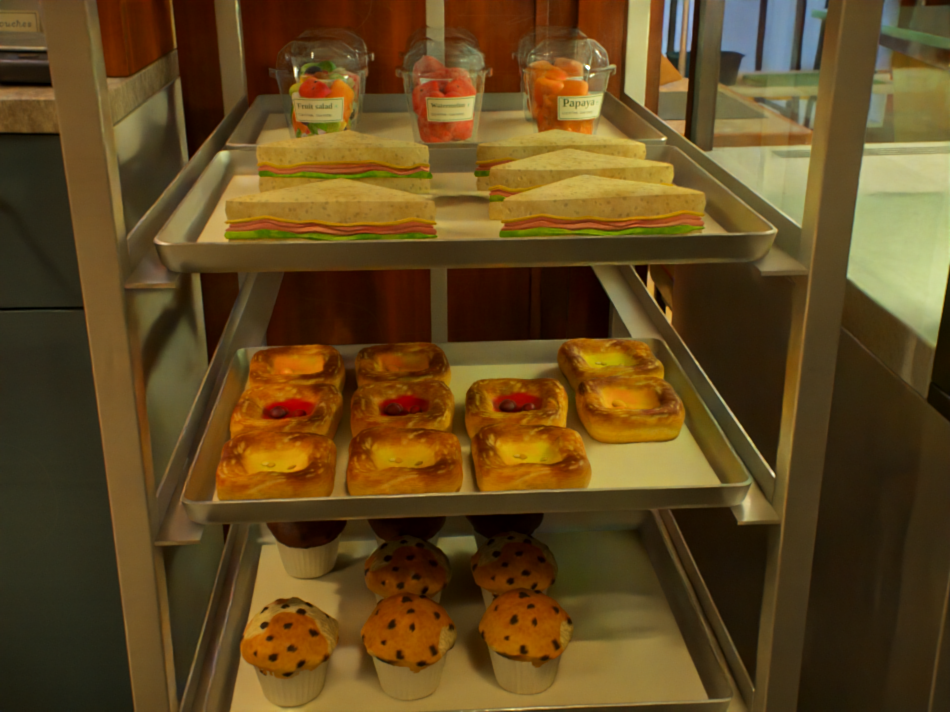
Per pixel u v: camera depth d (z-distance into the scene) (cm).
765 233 73.3
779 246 78.4
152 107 119.9
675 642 96.1
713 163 94.4
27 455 111.3
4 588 116.2
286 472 80.1
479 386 94.7
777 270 73.1
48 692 121.0
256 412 90.4
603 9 137.8
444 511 79.2
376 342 152.1
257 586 104.0
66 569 116.0
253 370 97.7
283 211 73.3
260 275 133.3
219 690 89.5
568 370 100.0
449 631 87.8
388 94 129.5
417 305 150.6
